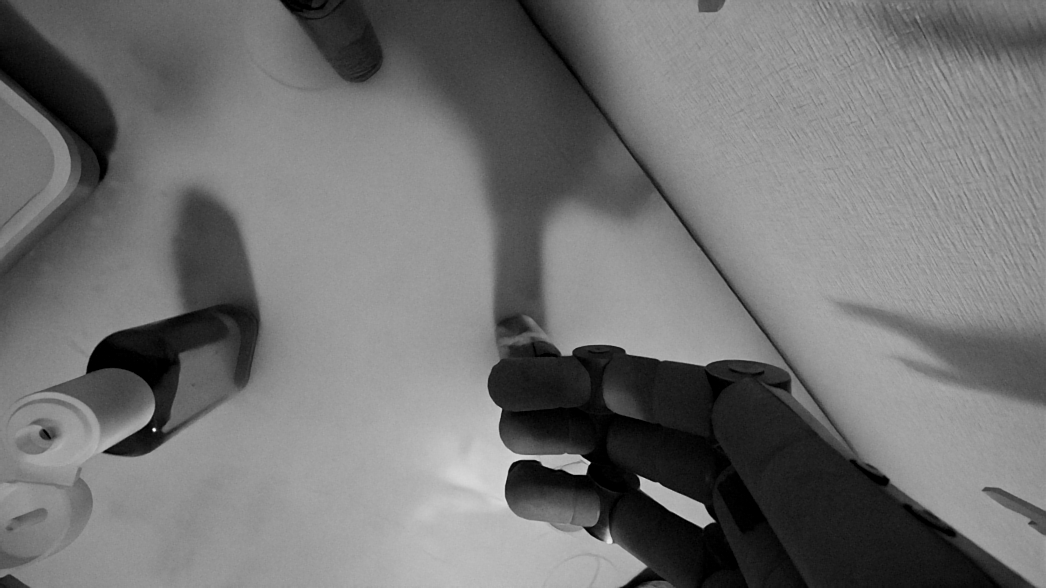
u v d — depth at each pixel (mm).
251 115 170
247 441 185
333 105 175
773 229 158
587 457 103
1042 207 82
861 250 129
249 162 172
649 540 87
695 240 213
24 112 137
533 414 101
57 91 158
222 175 171
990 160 84
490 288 196
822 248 143
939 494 203
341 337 187
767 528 62
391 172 182
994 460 151
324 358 187
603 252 203
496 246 194
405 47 177
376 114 178
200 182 170
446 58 180
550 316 203
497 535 212
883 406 186
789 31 98
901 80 86
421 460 200
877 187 109
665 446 89
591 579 225
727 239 191
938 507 214
